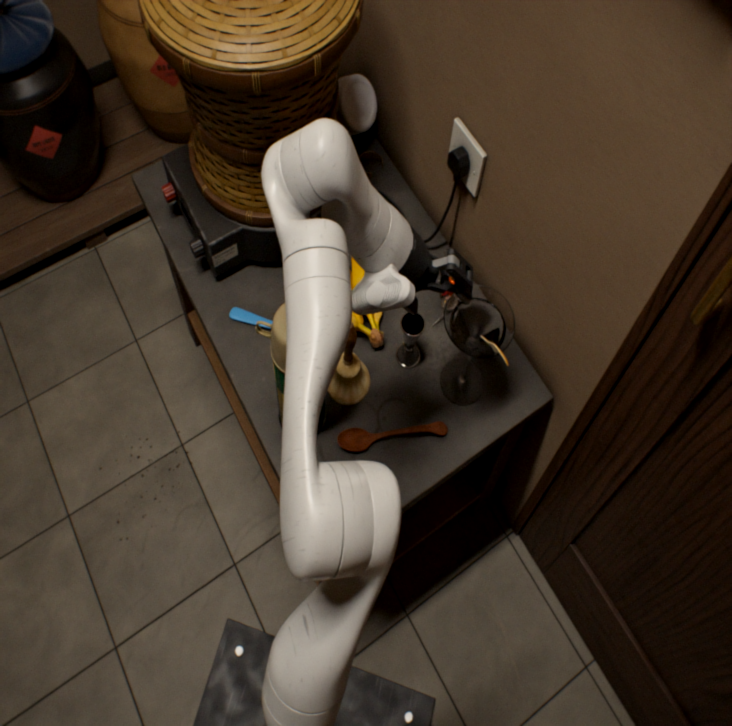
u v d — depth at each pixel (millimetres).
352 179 713
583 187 961
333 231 685
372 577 647
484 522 1672
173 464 1696
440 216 1372
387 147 1464
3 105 1620
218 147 1125
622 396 1072
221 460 1707
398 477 1156
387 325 1279
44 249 1855
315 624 704
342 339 671
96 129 1842
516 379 1244
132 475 1679
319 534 595
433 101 1226
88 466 1684
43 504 1639
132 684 1485
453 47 1108
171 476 1683
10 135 1665
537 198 1065
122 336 1838
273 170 712
